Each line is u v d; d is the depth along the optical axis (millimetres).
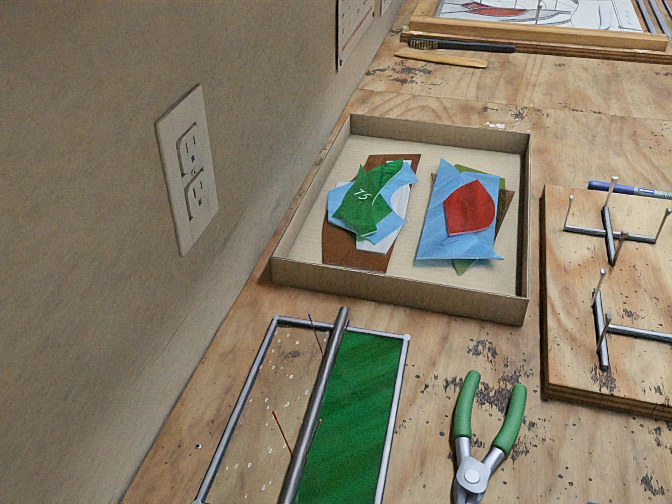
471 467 452
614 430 492
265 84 608
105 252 380
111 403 415
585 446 480
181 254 479
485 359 550
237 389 522
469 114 943
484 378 533
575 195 728
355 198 721
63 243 338
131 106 383
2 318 302
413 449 476
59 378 354
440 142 856
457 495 437
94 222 363
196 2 444
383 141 866
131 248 409
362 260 649
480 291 569
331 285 609
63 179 330
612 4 1320
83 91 335
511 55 1138
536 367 543
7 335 307
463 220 686
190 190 468
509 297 564
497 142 836
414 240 682
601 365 518
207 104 487
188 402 511
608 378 509
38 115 304
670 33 1156
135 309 427
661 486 454
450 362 547
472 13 1260
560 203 715
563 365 520
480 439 484
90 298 372
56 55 310
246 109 569
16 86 287
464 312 588
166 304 472
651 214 697
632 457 472
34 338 327
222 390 521
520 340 568
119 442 435
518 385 507
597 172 807
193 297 519
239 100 550
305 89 746
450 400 514
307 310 599
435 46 1162
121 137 377
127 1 362
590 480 457
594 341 542
